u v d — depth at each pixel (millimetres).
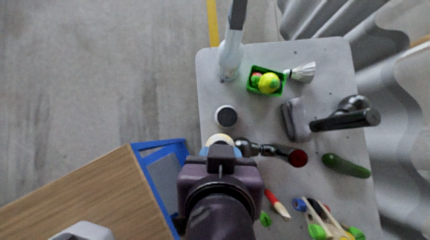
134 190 399
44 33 1224
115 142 1149
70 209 395
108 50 1211
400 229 521
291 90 425
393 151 471
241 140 356
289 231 394
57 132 1156
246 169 146
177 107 1171
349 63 432
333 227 312
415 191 467
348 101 372
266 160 409
